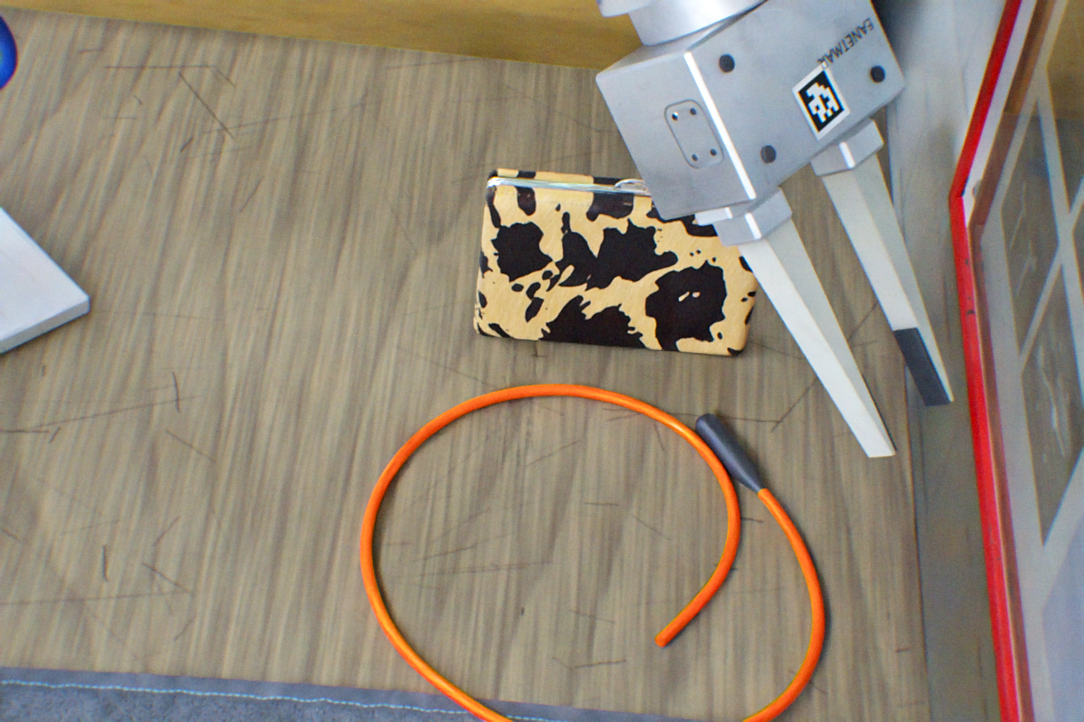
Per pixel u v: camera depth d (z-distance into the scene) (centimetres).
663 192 77.0
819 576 95.5
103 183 108.8
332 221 108.4
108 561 92.7
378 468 97.6
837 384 79.4
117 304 103.2
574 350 103.7
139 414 98.6
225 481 96.3
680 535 96.4
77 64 115.0
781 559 96.0
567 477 98.2
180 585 92.2
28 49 115.5
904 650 93.1
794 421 101.8
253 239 107.0
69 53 115.5
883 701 91.2
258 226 107.7
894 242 81.0
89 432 97.6
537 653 91.4
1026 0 99.3
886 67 79.1
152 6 136.4
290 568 93.3
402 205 109.6
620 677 90.9
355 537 94.8
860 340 105.8
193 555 93.3
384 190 110.3
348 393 100.5
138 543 93.5
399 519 95.7
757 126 74.7
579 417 100.8
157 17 137.0
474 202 110.2
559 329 102.9
